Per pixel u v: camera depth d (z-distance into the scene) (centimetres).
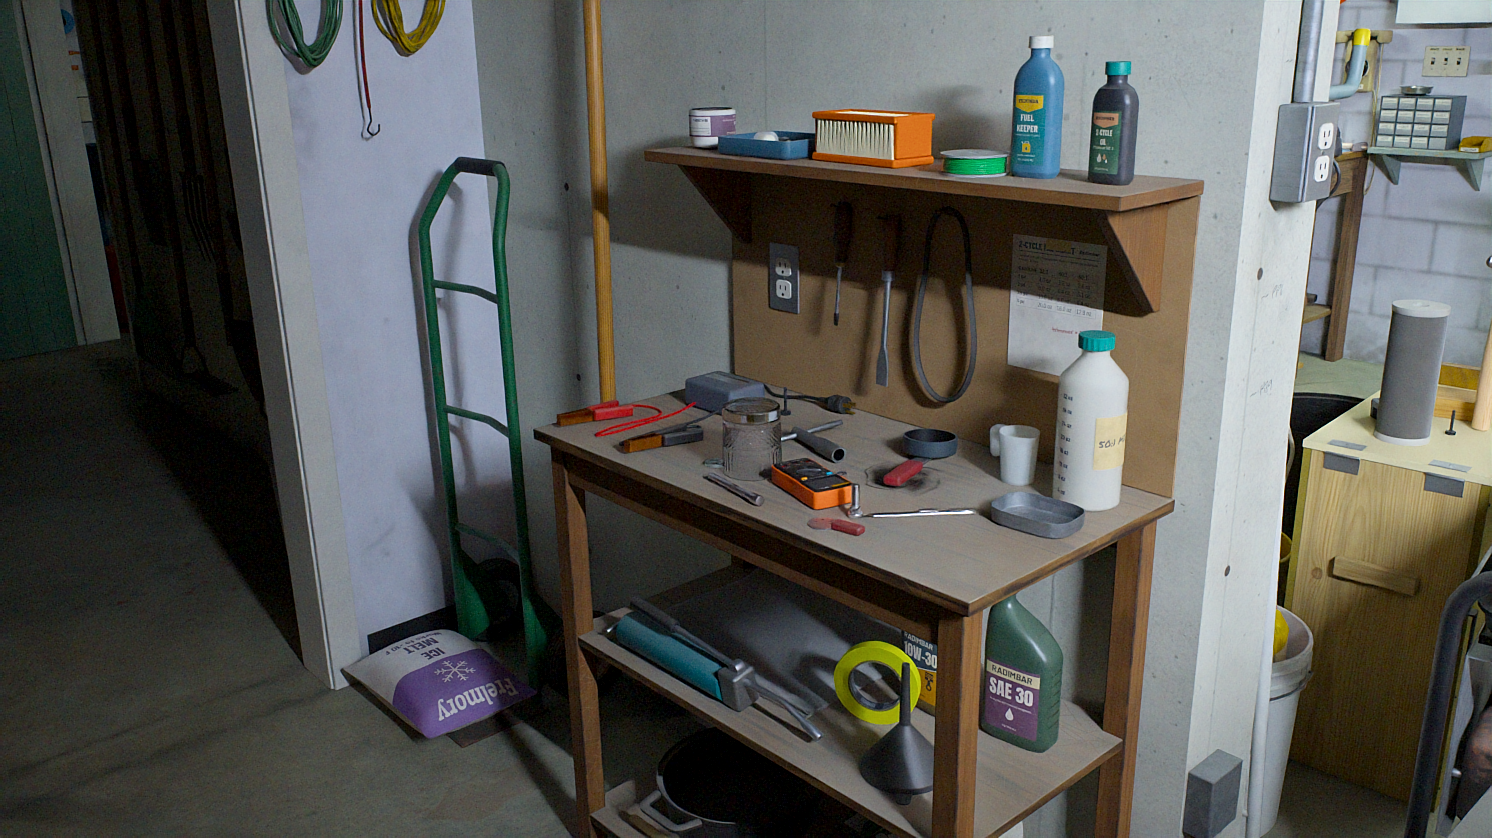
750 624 207.9
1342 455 222.6
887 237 186.7
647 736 256.8
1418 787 160.8
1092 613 178.5
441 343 278.2
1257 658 181.3
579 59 241.1
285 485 270.3
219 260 393.2
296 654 293.7
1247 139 146.2
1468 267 481.8
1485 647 164.1
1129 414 165.4
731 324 224.5
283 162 244.0
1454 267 485.5
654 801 207.2
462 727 254.8
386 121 258.3
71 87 566.5
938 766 147.6
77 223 580.2
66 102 566.4
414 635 289.4
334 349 261.3
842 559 149.7
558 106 249.9
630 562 267.7
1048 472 174.1
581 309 260.0
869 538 153.2
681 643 191.5
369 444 271.5
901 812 158.8
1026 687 168.3
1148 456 164.7
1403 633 223.1
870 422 197.4
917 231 185.8
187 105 407.5
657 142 228.8
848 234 194.0
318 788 241.5
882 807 159.8
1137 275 153.0
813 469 168.3
